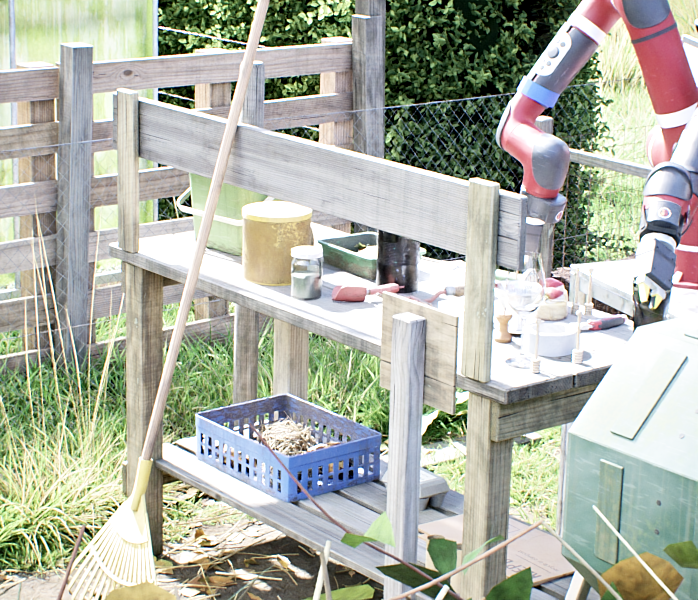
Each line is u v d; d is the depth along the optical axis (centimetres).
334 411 596.6
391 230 398.3
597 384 397.4
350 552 437.5
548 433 592.7
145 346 483.1
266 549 505.7
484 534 389.3
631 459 313.7
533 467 565.0
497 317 405.7
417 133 710.8
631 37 414.9
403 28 699.3
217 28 790.9
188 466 489.3
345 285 437.5
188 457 495.7
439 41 697.0
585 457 322.1
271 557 500.6
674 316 423.2
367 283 451.9
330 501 467.9
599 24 426.9
